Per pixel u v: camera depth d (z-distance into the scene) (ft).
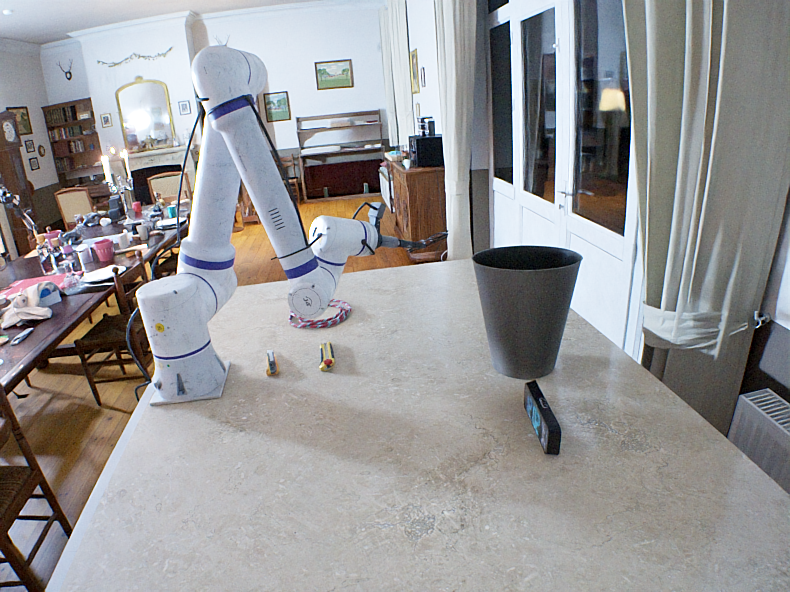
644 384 3.751
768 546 2.171
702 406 4.587
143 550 2.579
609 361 4.134
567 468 2.987
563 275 3.618
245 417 3.806
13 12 16.737
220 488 3.062
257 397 4.070
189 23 24.434
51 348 6.436
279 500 2.940
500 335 3.923
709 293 4.167
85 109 25.907
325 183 28.543
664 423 3.271
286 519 2.789
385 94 26.314
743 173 3.612
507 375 4.054
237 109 3.411
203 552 2.570
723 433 4.549
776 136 3.395
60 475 7.417
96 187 26.359
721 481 2.674
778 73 3.184
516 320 3.781
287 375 4.379
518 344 3.868
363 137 28.571
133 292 8.948
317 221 4.213
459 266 6.790
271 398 4.042
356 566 2.448
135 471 3.241
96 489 3.081
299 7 25.188
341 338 4.995
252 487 3.060
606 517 2.576
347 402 3.911
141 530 2.725
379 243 4.593
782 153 3.430
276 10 25.146
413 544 2.559
